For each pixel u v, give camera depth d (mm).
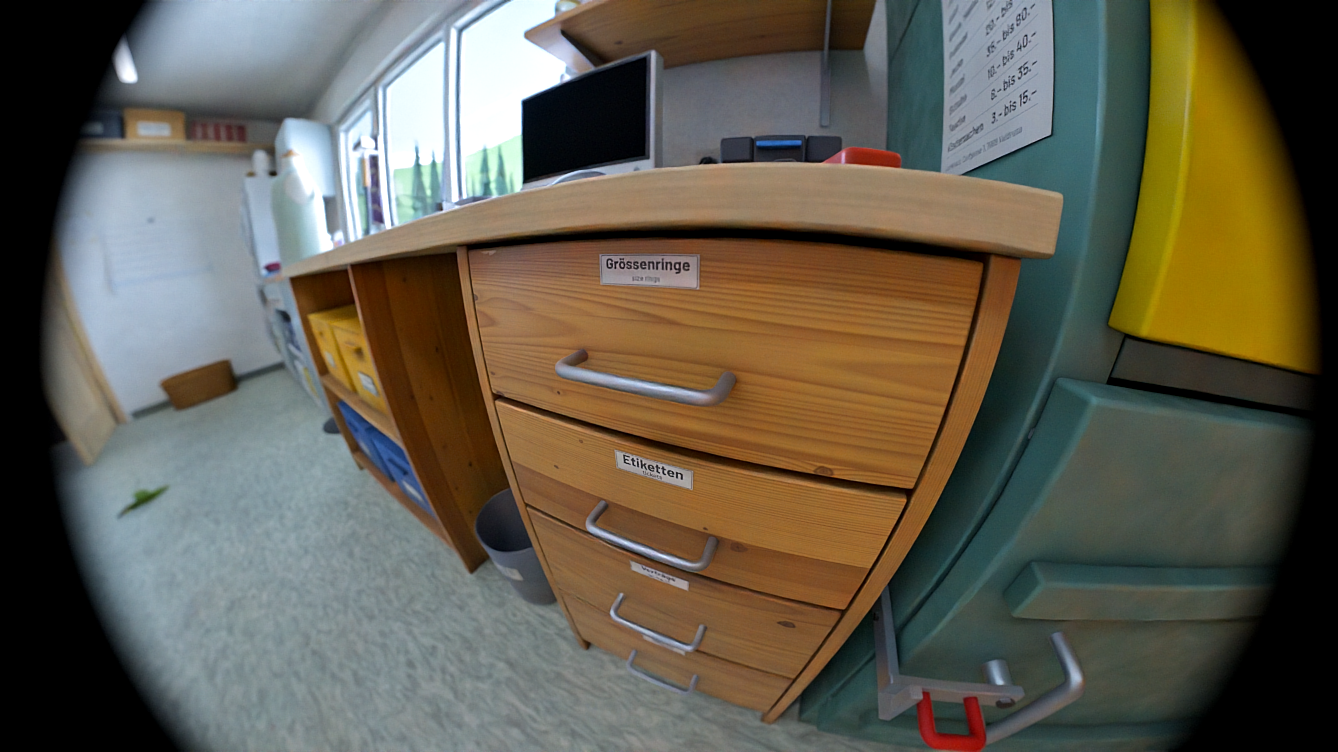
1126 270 100
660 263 198
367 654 428
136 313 856
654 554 245
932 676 206
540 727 392
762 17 448
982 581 160
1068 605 116
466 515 694
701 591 301
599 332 234
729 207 154
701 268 190
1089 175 102
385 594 578
